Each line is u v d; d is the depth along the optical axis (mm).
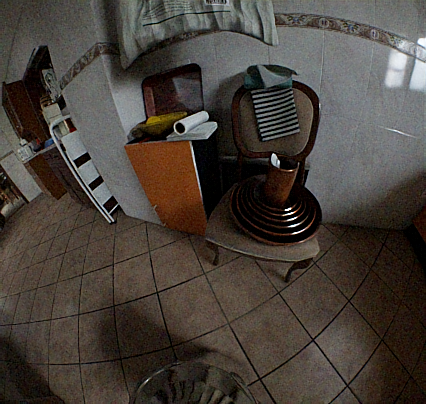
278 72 443
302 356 387
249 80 476
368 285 536
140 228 1161
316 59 397
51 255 924
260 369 384
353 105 452
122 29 251
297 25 325
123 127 619
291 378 318
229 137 801
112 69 453
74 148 789
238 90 546
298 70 460
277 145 601
